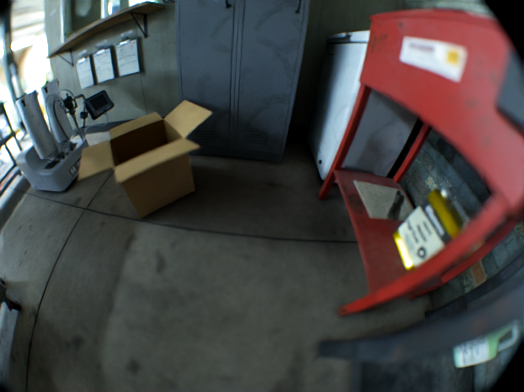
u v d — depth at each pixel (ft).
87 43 2.228
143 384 0.916
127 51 2.725
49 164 2.339
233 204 2.703
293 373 1.180
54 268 1.501
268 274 1.988
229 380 1.122
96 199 2.537
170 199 2.566
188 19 1.593
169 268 1.927
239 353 1.341
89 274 1.637
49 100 1.659
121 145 2.339
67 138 2.461
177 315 1.557
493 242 0.498
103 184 2.827
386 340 0.615
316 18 2.217
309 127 3.899
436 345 0.280
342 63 2.013
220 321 1.572
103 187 2.757
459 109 0.404
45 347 0.660
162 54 2.998
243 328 1.536
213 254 2.121
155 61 3.114
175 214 2.491
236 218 2.527
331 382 1.052
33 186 2.337
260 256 2.148
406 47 0.659
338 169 2.406
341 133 2.352
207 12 1.529
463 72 0.272
